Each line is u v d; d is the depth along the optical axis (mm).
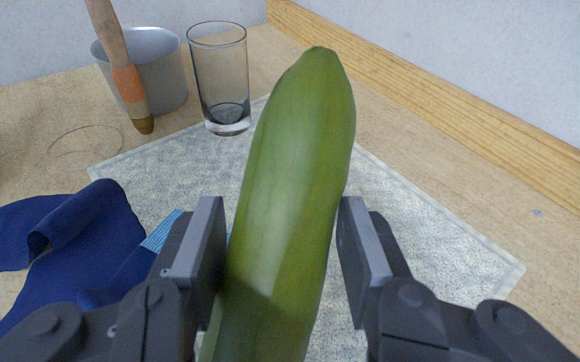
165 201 273
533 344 59
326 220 94
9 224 253
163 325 61
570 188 281
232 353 89
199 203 98
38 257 219
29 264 225
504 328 61
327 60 95
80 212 230
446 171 319
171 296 67
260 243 89
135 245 240
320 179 90
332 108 91
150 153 313
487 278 236
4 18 370
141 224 256
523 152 300
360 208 97
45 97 378
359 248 82
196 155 314
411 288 68
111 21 251
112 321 67
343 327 208
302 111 89
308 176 89
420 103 370
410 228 264
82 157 312
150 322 62
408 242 255
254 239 90
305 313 92
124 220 254
